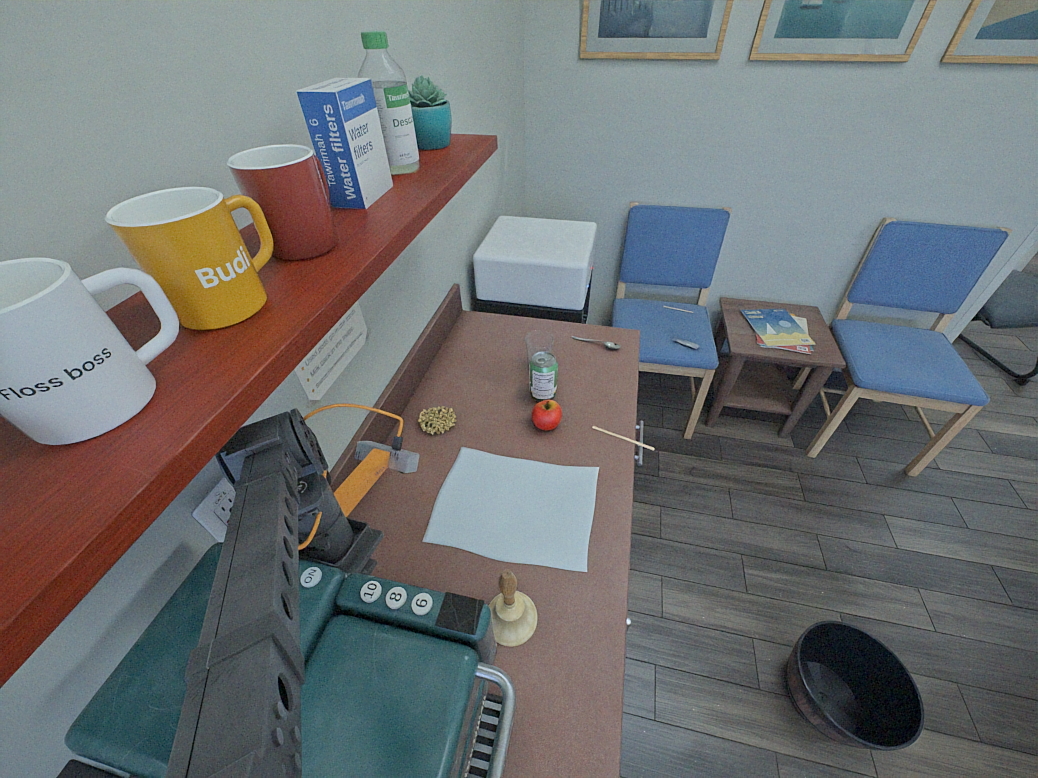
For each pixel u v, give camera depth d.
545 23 1.598
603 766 0.557
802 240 1.905
